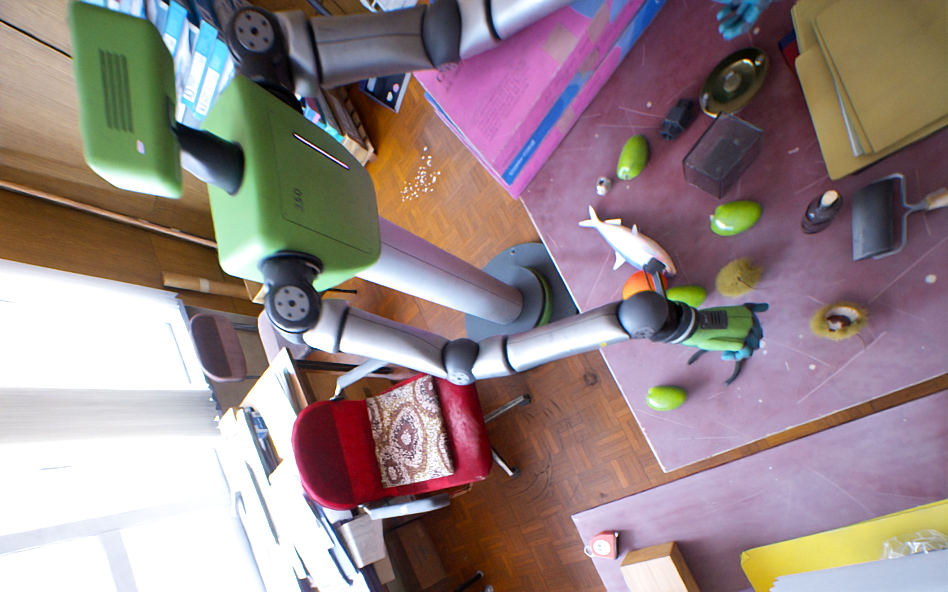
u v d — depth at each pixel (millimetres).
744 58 627
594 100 788
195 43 1383
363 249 804
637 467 1522
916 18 520
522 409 1782
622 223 792
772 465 694
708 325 603
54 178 1945
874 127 555
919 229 565
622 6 638
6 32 1463
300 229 686
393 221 2064
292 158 662
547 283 1560
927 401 574
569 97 748
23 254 1849
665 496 807
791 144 630
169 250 2438
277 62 660
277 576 1878
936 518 584
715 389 742
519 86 717
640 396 822
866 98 556
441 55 712
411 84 1866
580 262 853
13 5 1412
